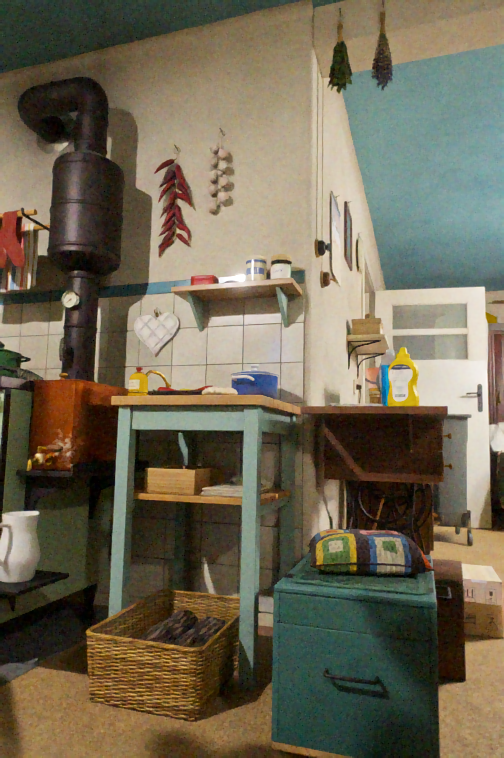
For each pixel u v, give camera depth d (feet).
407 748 3.369
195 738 3.845
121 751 3.666
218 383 6.748
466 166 10.847
